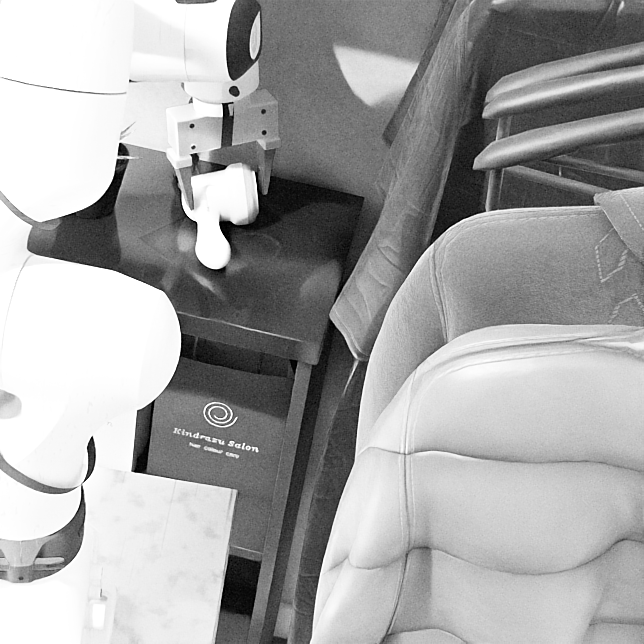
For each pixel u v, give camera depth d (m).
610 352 0.766
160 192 1.794
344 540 0.932
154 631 1.324
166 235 1.725
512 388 0.780
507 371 0.780
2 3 1.043
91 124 1.046
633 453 0.788
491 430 0.788
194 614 1.347
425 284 0.935
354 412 1.426
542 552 0.823
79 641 1.226
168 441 1.938
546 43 1.157
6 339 1.072
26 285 1.080
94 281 1.091
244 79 1.605
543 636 0.862
